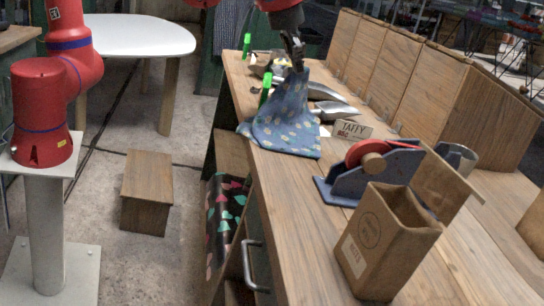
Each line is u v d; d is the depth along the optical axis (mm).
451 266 366
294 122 763
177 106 2722
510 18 3165
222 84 1457
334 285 374
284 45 703
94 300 1142
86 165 1952
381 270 324
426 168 334
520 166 1697
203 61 2820
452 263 371
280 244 444
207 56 2799
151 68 3631
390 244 313
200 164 1957
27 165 867
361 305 342
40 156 857
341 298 355
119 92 2993
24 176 958
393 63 784
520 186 490
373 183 374
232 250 765
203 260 1212
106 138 2243
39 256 1067
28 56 1691
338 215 490
